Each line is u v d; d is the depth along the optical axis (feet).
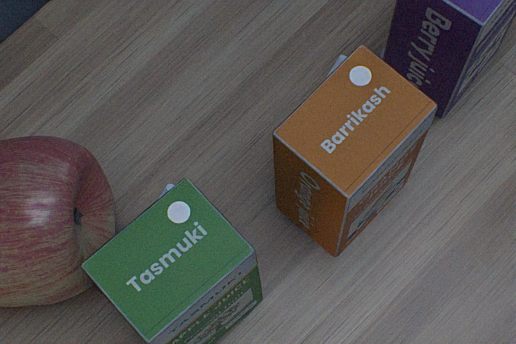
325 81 1.142
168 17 1.558
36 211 1.210
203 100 1.511
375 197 1.263
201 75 1.524
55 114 1.512
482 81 1.505
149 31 1.551
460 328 1.387
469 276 1.410
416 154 1.290
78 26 1.558
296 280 1.417
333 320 1.397
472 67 1.348
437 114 1.478
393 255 1.424
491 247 1.423
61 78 1.531
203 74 1.524
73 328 1.405
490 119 1.485
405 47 1.354
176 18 1.557
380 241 1.431
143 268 1.078
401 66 1.418
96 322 1.407
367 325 1.393
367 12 1.549
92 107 1.513
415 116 1.124
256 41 1.539
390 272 1.416
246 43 1.539
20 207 1.208
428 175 1.460
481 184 1.453
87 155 1.310
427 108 1.127
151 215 1.097
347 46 1.531
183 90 1.517
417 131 1.137
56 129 1.504
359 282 1.413
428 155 1.470
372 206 1.308
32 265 1.220
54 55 1.544
